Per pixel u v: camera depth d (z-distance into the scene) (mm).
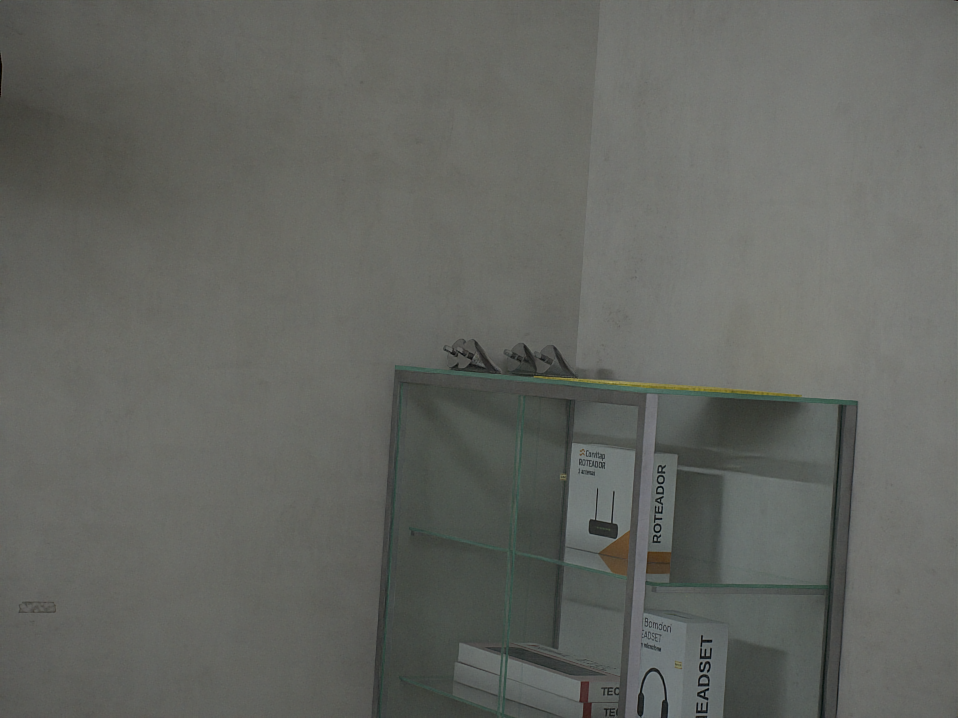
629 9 4541
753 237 4122
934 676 3619
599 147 4612
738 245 4162
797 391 3979
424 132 4477
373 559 4460
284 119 4346
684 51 4357
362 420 4439
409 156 4465
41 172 4141
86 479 4198
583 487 4191
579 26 4622
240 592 4339
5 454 4129
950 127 3661
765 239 4089
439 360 4508
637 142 4486
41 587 4167
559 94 4607
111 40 4191
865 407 3811
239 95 4305
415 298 4481
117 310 4213
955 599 3585
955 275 3629
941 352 3649
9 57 4108
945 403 3633
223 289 4304
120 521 4229
